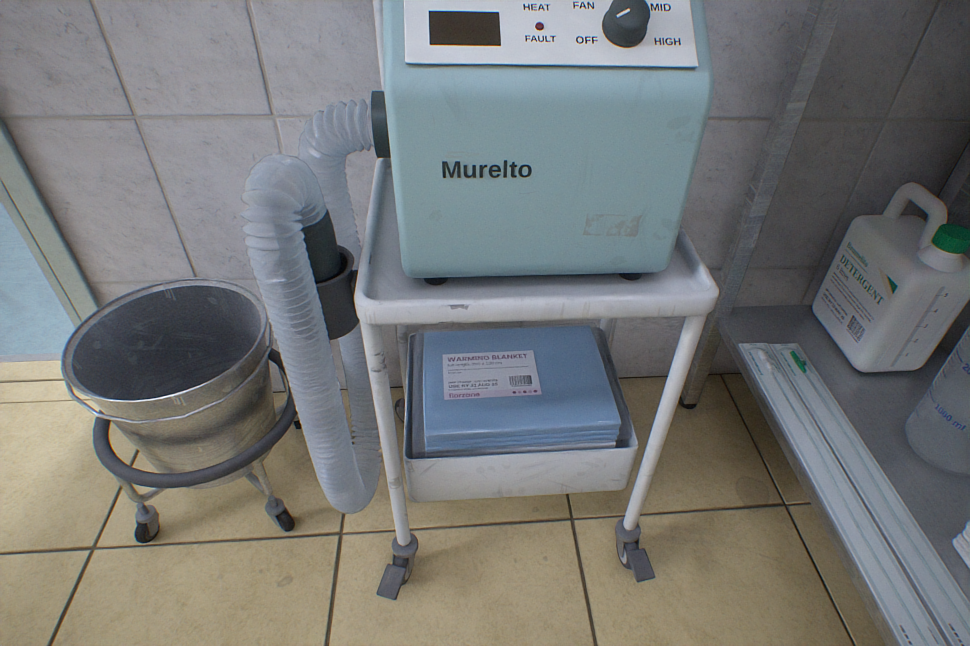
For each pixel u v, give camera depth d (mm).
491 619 953
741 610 978
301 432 1220
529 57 513
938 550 782
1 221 1766
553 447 900
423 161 550
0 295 1510
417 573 1006
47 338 1399
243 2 803
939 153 1054
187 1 796
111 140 909
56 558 1000
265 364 949
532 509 1106
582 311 638
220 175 962
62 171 934
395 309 613
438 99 514
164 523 1057
